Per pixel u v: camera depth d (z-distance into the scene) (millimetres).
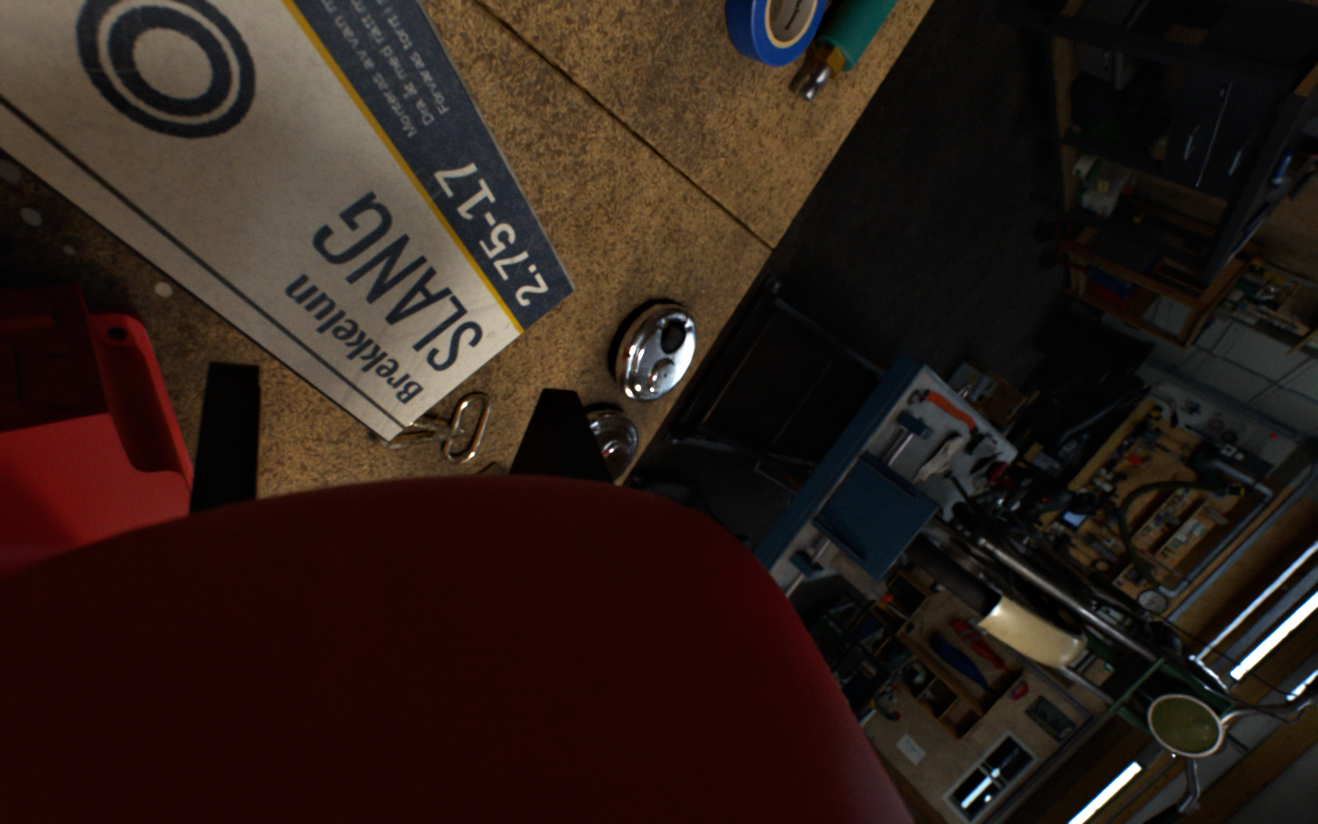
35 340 172
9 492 153
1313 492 5801
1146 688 1484
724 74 316
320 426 284
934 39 1852
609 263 341
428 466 342
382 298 123
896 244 2477
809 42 315
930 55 1886
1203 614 6142
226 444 52
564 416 74
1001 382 4065
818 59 336
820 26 339
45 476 156
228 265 102
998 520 4962
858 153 1943
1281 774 3622
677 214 353
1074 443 6396
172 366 229
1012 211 3083
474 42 231
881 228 2321
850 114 401
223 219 98
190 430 247
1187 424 6391
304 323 116
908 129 2046
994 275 3479
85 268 197
